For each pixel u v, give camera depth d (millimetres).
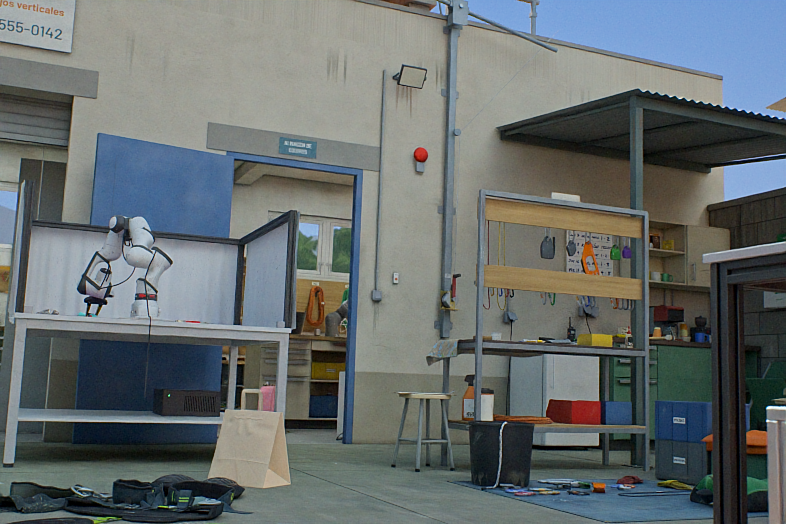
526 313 7505
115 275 5891
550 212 5298
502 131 7580
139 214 6127
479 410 4923
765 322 7691
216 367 6333
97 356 5879
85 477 4043
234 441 4050
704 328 7907
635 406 5665
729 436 1670
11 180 9901
